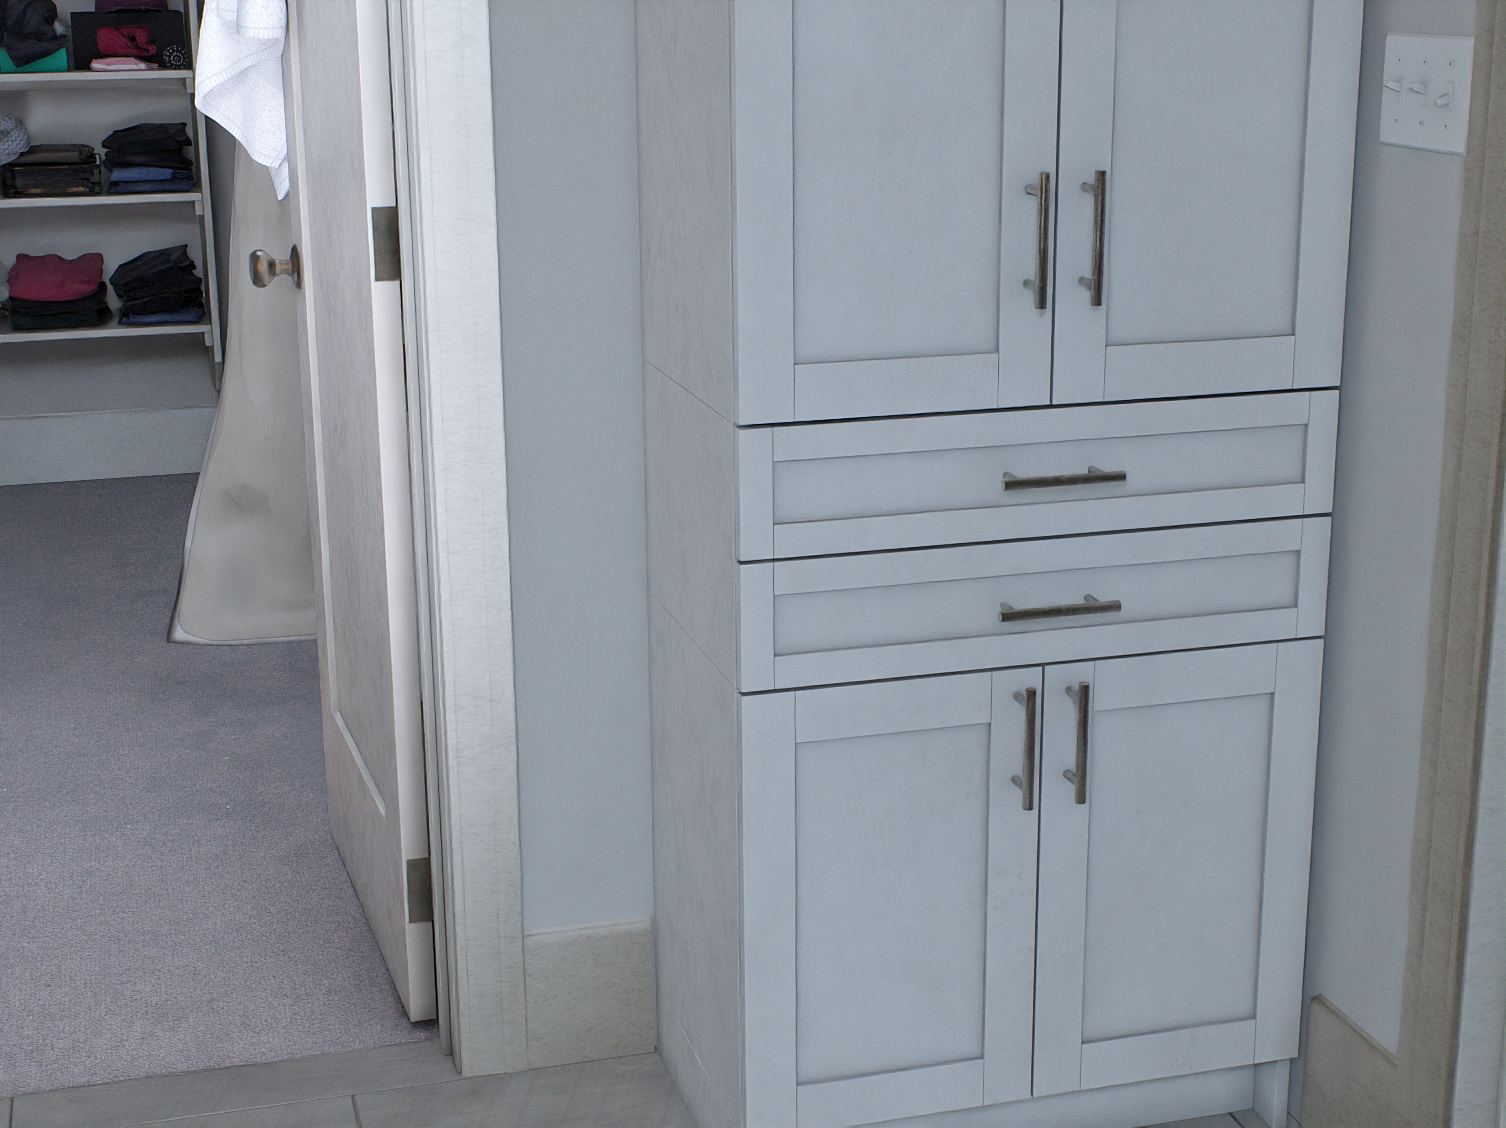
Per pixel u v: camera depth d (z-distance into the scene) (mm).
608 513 2688
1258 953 2582
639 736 2772
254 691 4291
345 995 3035
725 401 2279
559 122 2553
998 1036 2509
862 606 2338
